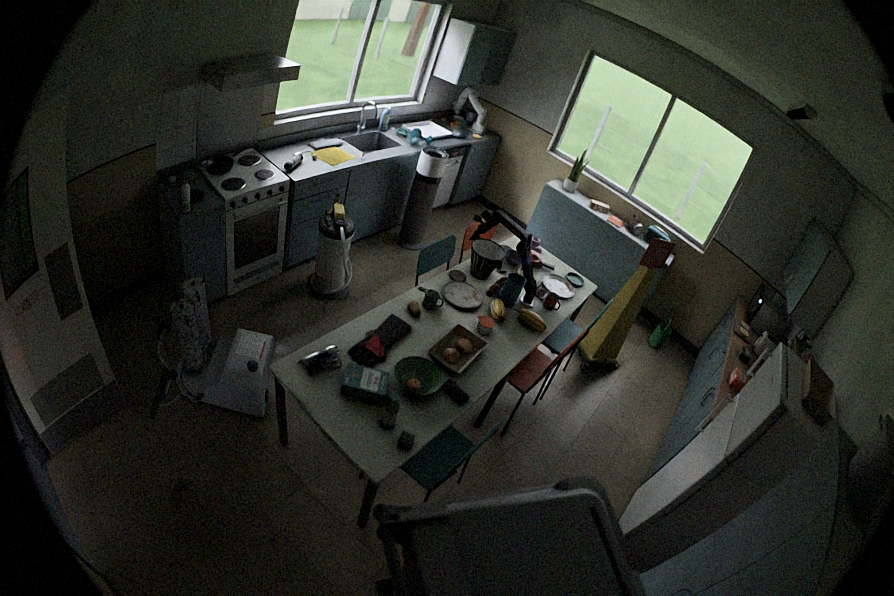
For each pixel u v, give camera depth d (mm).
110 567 1084
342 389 1971
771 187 3287
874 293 1660
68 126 1425
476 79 4333
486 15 4221
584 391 3536
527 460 2872
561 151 4694
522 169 4949
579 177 4569
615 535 1321
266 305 3203
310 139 3542
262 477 2186
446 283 2799
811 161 2875
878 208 1886
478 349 2466
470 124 4958
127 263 2578
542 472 2824
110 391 1891
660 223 4195
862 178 1948
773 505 1118
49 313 1240
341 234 2987
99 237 2200
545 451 2970
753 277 3715
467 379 2284
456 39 3928
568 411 3320
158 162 2399
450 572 1185
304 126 3430
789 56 900
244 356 2373
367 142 4030
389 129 4155
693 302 4243
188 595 1352
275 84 2898
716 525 1811
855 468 753
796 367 1723
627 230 4255
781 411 1447
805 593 464
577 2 3686
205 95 2420
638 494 2672
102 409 1851
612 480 2900
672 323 4477
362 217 3875
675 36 2742
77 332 1502
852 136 1118
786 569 696
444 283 2825
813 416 1446
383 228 4239
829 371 1975
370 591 1870
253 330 2981
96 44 1226
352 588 1851
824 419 1387
